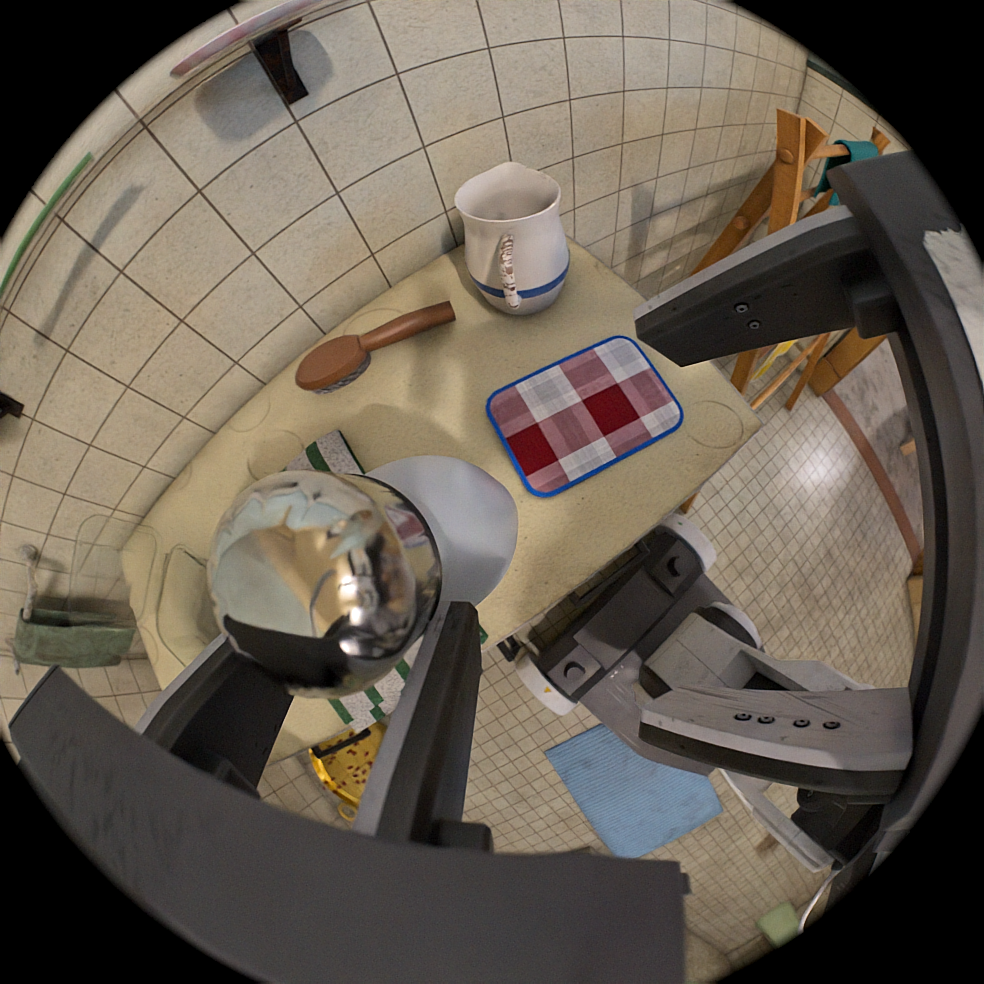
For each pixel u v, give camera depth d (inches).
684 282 2.69
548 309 16.91
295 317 16.70
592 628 35.62
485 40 7.77
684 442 14.59
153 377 13.13
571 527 14.61
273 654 2.08
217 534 2.18
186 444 17.77
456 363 16.95
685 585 34.83
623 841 33.95
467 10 5.90
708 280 2.47
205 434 18.36
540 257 13.27
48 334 6.77
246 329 15.25
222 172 8.20
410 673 2.49
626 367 15.54
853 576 36.79
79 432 11.20
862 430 40.63
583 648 34.56
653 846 32.80
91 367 9.83
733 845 30.07
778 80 10.57
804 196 13.09
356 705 13.39
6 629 10.29
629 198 21.65
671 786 35.22
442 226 17.15
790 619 37.92
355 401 17.37
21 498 9.24
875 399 40.91
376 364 17.66
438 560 3.13
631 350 15.68
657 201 23.15
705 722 2.21
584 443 15.10
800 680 11.17
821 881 19.15
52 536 12.63
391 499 2.83
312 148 9.71
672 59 9.94
